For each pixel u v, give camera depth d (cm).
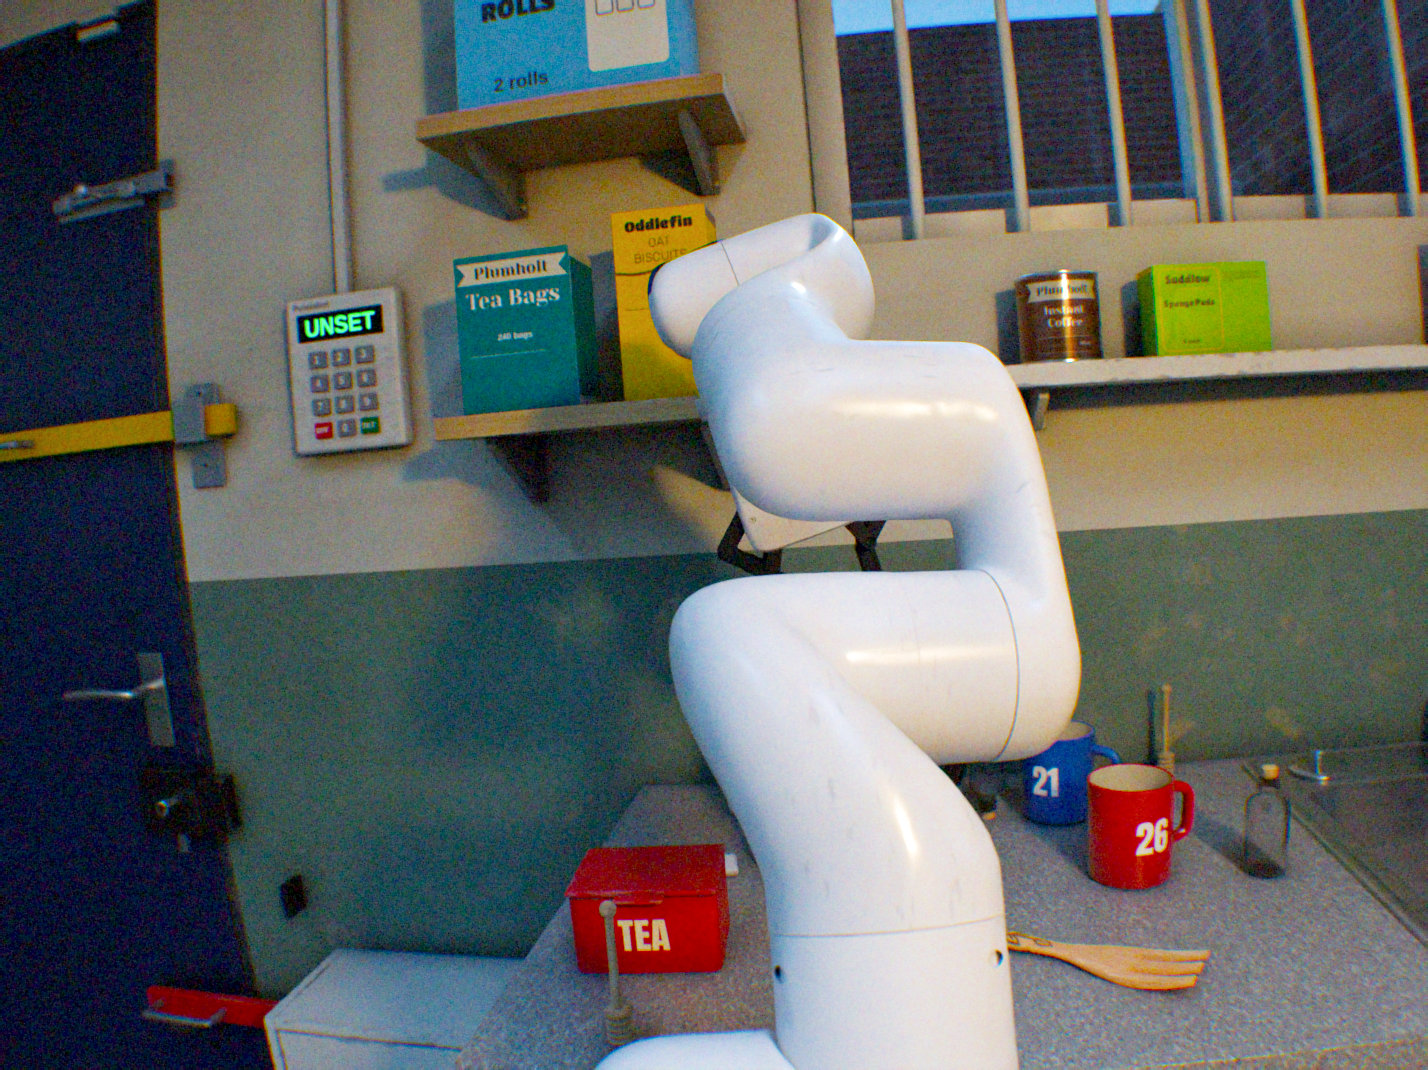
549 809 127.5
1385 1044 56.6
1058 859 92.6
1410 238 105.5
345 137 122.4
